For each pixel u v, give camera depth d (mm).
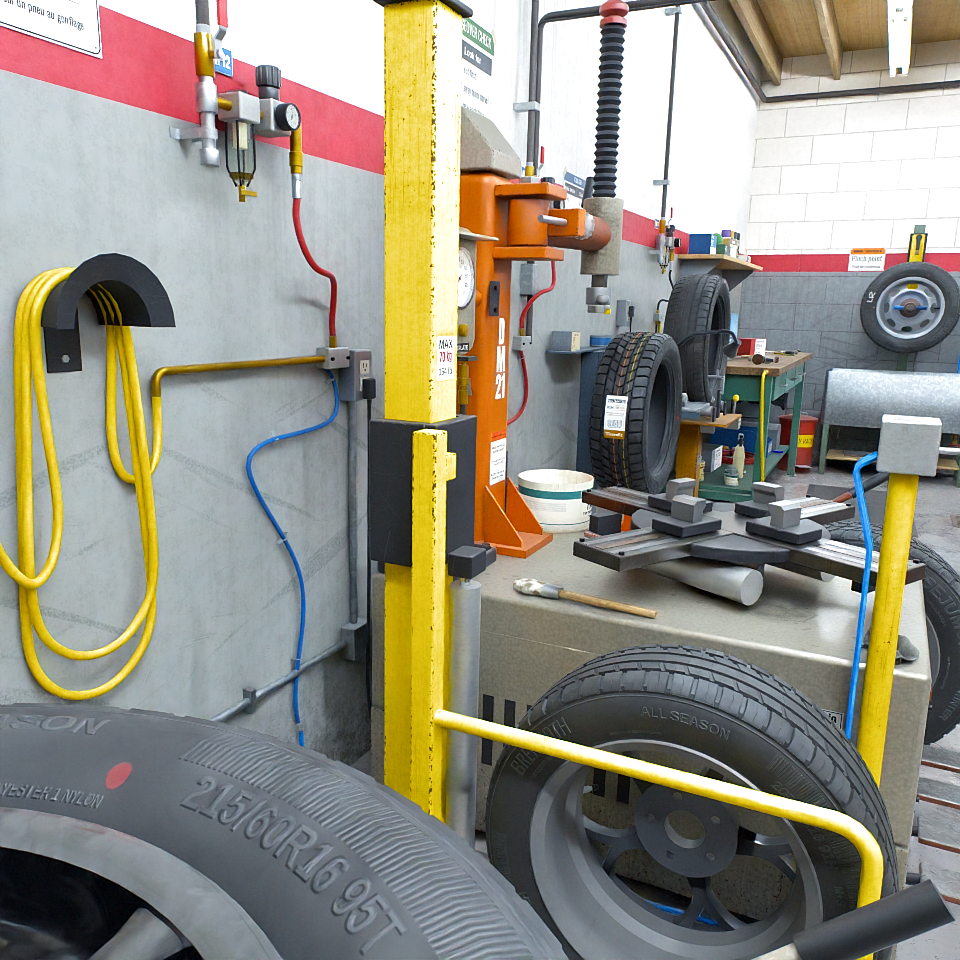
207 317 1550
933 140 6018
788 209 6492
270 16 1616
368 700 2089
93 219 1313
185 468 1541
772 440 5817
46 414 1219
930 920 672
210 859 374
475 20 2338
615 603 1665
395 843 358
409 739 1492
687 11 4324
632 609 1647
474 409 2004
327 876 347
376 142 1974
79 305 1307
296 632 1900
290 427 1801
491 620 1754
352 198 1912
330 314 1858
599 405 2981
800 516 1752
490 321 1967
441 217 1318
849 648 1517
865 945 686
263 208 1653
